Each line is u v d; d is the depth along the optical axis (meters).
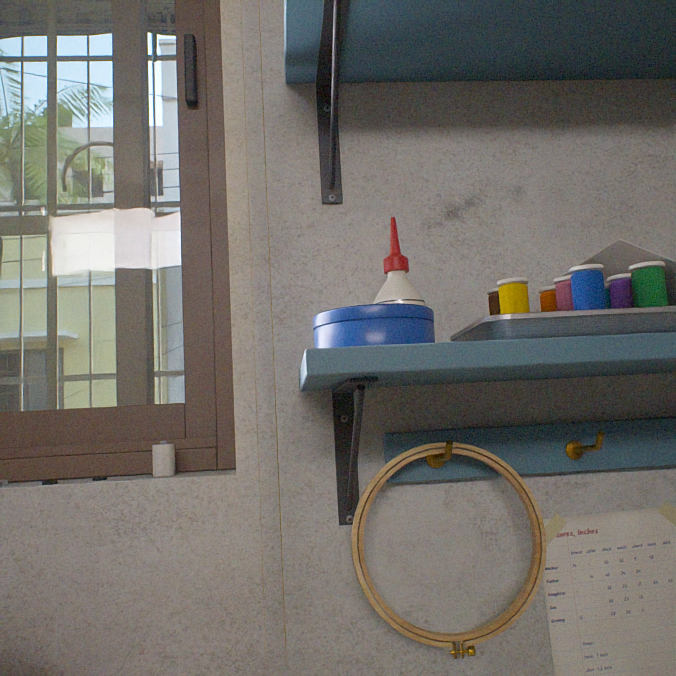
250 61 0.652
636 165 0.670
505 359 0.428
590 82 0.677
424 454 0.571
